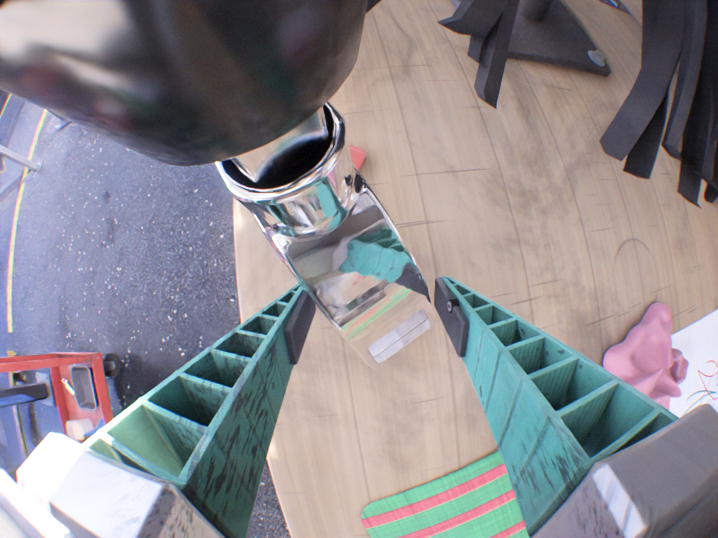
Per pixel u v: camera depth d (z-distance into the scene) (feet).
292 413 0.570
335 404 0.573
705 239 0.612
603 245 0.613
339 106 0.670
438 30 0.716
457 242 0.618
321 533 0.521
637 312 0.585
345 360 0.586
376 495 0.539
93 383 2.753
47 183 3.966
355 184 0.189
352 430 0.564
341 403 0.573
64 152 4.061
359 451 0.557
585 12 0.775
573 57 0.666
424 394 0.574
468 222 0.624
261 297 0.606
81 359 2.543
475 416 0.564
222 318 3.522
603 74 0.688
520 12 0.681
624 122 0.282
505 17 0.277
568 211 0.626
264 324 0.235
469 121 0.662
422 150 0.650
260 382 0.166
